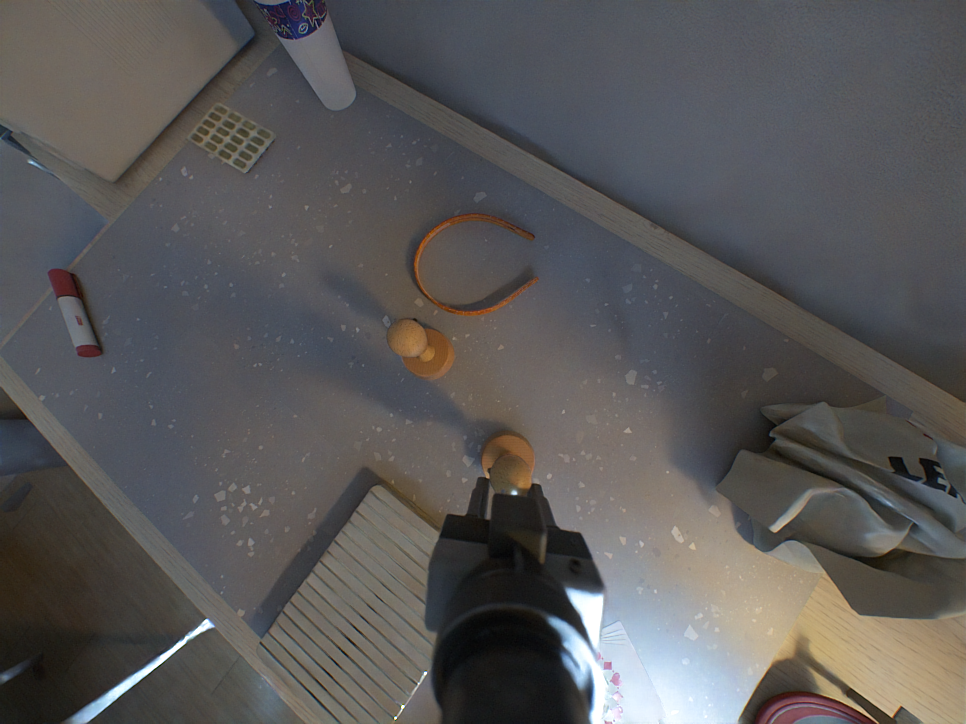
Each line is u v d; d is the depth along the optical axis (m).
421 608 0.232
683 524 0.242
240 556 0.263
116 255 0.327
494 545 0.107
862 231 0.214
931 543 0.166
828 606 0.228
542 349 0.275
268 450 0.277
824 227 0.227
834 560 0.189
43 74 0.291
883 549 0.174
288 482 0.271
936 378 0.269
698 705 0.220
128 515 0.280
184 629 0.945
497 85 0.299
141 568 0.988
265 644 0.235
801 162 0.204
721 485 0.239
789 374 0.256
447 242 0.300
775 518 0.198
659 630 0.231
